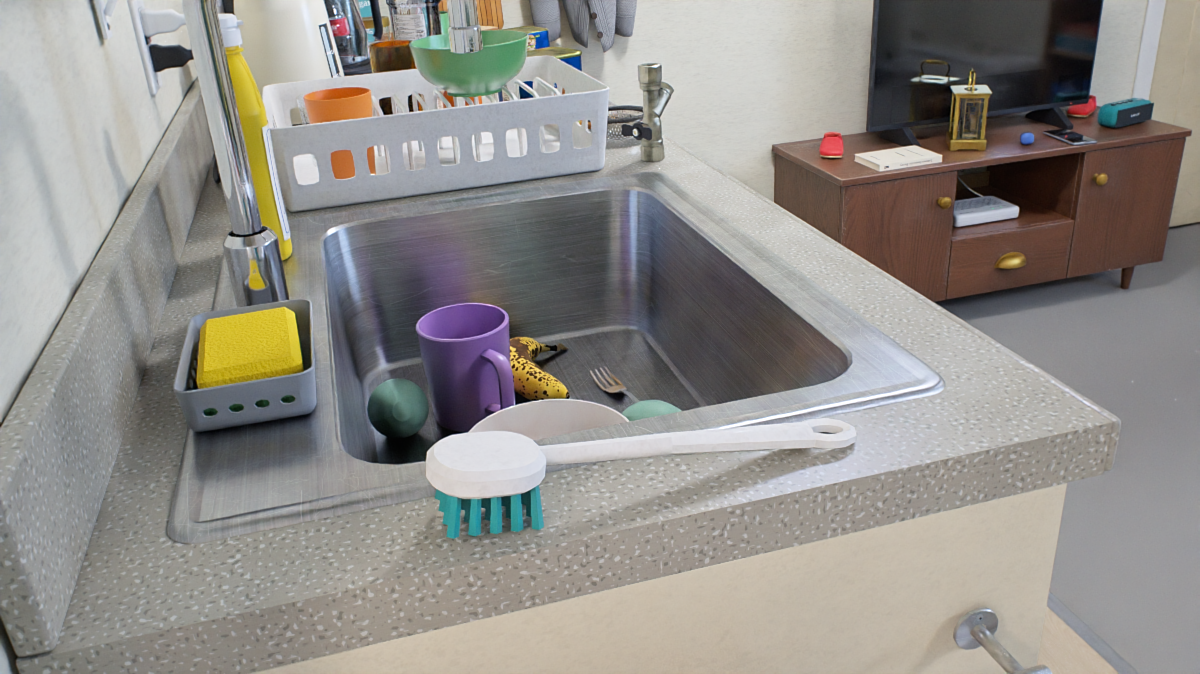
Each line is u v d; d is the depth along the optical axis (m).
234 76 0.889
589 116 1.157
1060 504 0.619
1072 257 2.841
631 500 0.557
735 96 2.819
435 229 1.089
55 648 0.472
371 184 1.119
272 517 0.555
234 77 0.889
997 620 0.630
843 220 2.582
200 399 0.635
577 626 0.550
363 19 1.986
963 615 0.635
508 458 0.524
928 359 0.694
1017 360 0.685
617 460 0.596
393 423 0.928
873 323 0.753
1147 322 2.797
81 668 0.475
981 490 0.595
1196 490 2.055
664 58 2.718
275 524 0.553
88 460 0.570
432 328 0.996
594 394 1.034
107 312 0.668
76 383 0.572
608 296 1.170
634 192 1.121
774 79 2.832
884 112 2.740
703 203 1.042
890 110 2.743
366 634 0.513
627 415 0.885
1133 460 2.169
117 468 0.622
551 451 0.540
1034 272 2.824
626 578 0.546
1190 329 2.740
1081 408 0.620
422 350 0.956
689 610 0.568
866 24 2.843
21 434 0.482
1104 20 3.056
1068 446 0.601
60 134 0.710
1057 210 2.854
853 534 0.580
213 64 0.716
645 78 1.181
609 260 1.155
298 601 0.494
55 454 0.515
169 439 0.652
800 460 0.584
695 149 2.849
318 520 0.557
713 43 2.740
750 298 0.866
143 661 0.483
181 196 1.053
